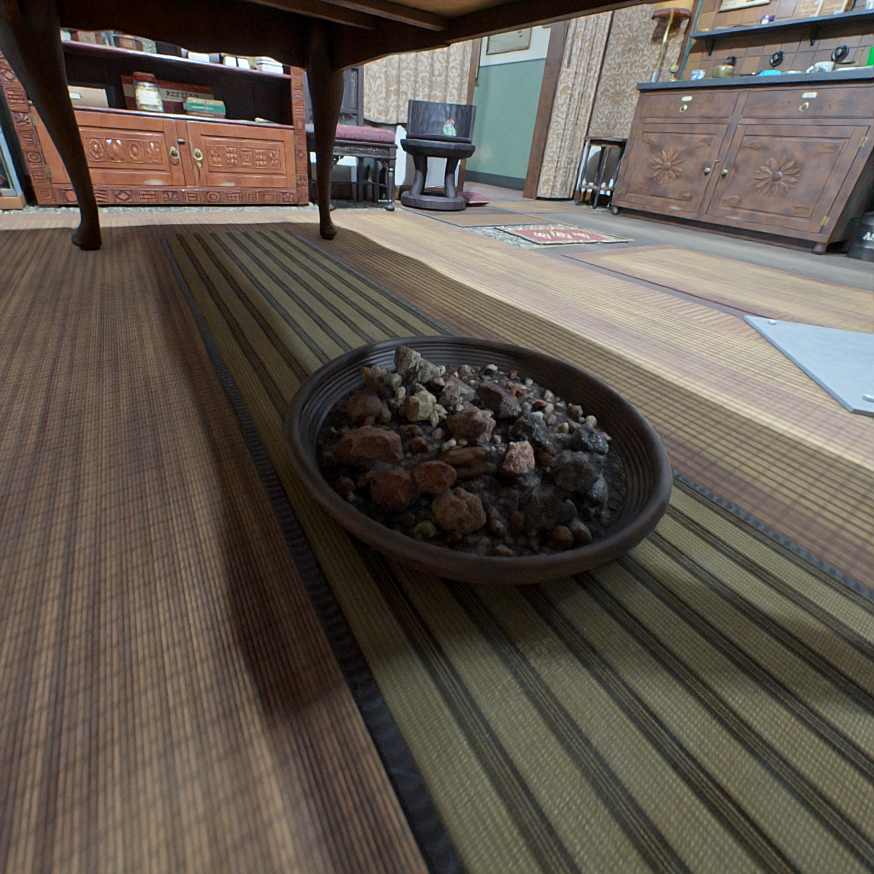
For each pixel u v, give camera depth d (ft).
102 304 3.159
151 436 1.887
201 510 1.548
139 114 6.391
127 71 6.848
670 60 10.921
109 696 1.030
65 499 1.543
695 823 0.903
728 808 0.929
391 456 1.467
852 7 8.126
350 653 1.147
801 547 1.617
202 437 1.909
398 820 0.881
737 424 2.367
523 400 2.161
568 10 2.346
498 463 1.717
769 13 9.120
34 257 4.030
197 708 1.023
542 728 1.031
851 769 1.008
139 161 6.618
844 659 1.238
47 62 3.637
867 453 2.214
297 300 3.524
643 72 11.504
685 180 9.551
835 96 7.342
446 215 8.577
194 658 1.118
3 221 5.192
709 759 1.003
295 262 4.547
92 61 6.585
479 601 1.308
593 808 0.911
